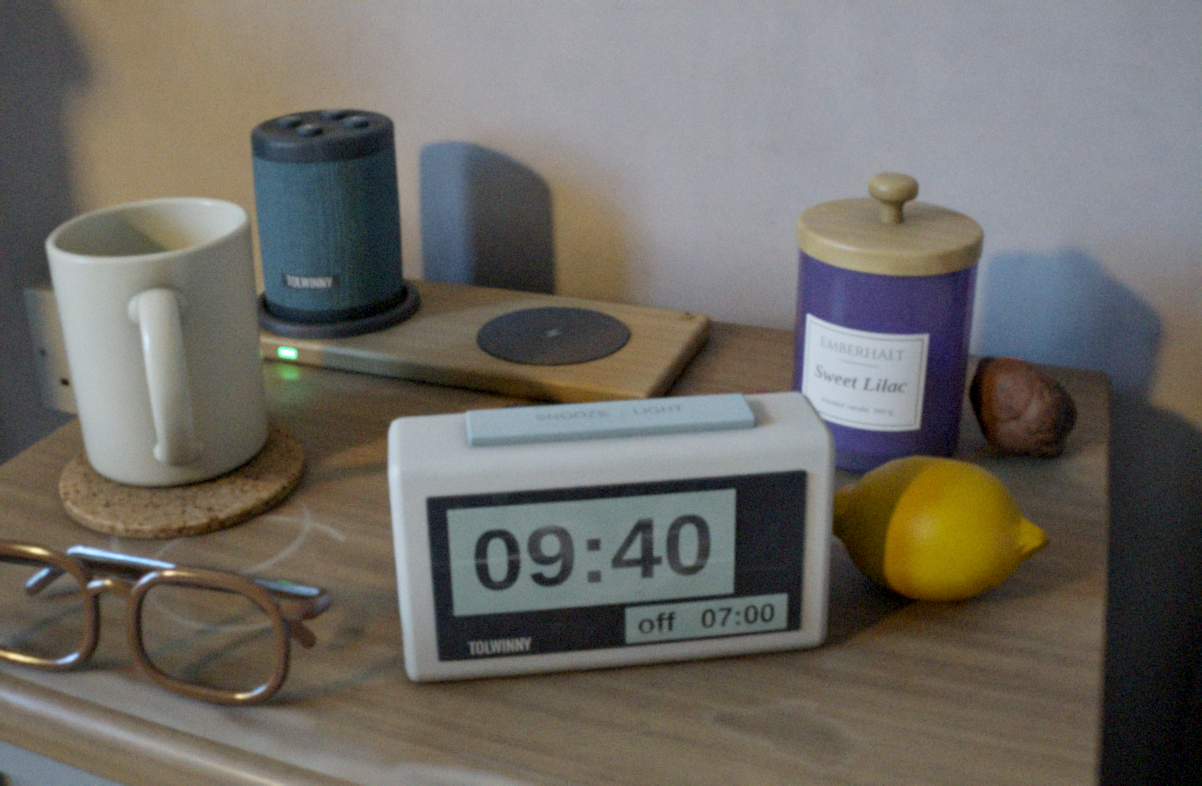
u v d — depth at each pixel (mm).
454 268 735
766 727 377
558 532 382
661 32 641
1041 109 591
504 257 721
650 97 656
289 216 606
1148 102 571
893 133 620
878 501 421
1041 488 506
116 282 459
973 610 430
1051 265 617
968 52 592
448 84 692
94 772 383
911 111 613
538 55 668
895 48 604
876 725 377
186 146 766
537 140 687
